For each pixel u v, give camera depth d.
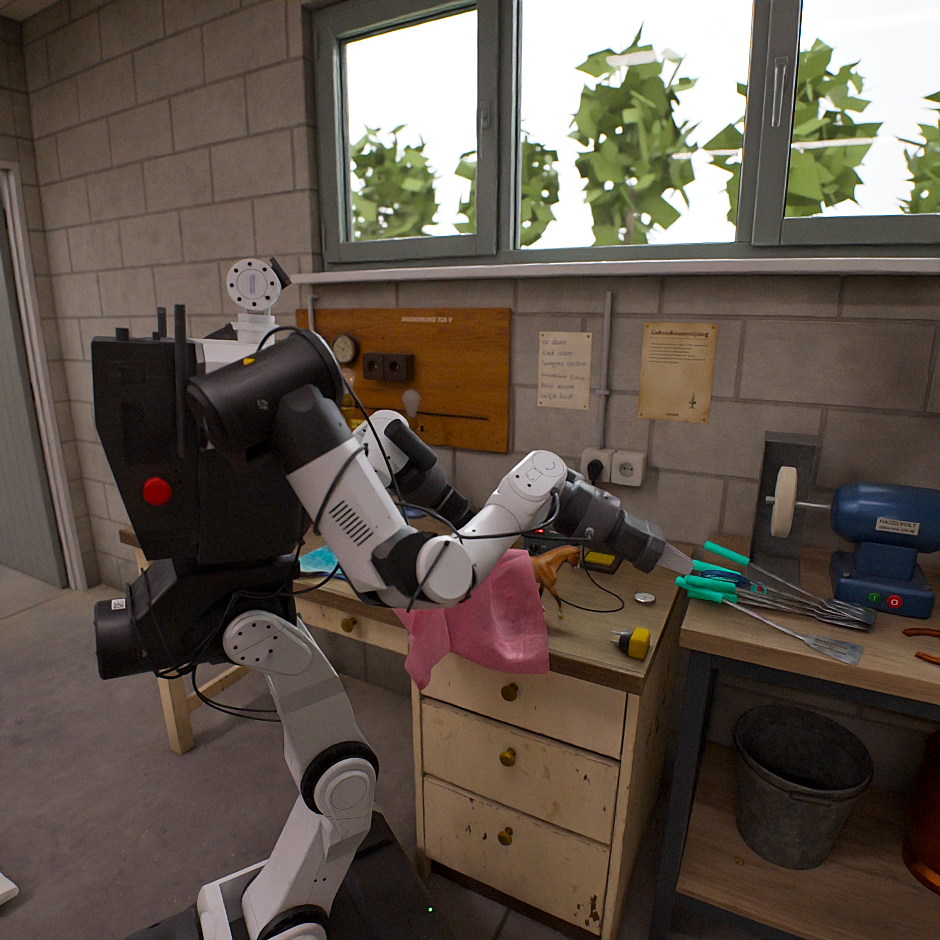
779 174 1.298
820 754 1.366
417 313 1.773
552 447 1.695
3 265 2.589
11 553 3.218
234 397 0.591
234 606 0.857
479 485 1.839
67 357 2.756
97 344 0.659
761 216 1.336
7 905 1.348
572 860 1.224
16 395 2.780
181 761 1.858
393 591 0.701
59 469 2.826
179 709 1.858
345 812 0.997
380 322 1.843
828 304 1.295
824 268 1.217
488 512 0.805
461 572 0.687
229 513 0.772
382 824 1.408
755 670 1.039
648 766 1.368
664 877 1.231
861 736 1.471
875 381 1.286
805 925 1.119
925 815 1.162
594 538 0.850
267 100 1.875
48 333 2.700
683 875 1.243
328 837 1.003
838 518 1.134
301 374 0.630
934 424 1.251
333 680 0.956
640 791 1.293
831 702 1.490
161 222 2.238
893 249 1.247
